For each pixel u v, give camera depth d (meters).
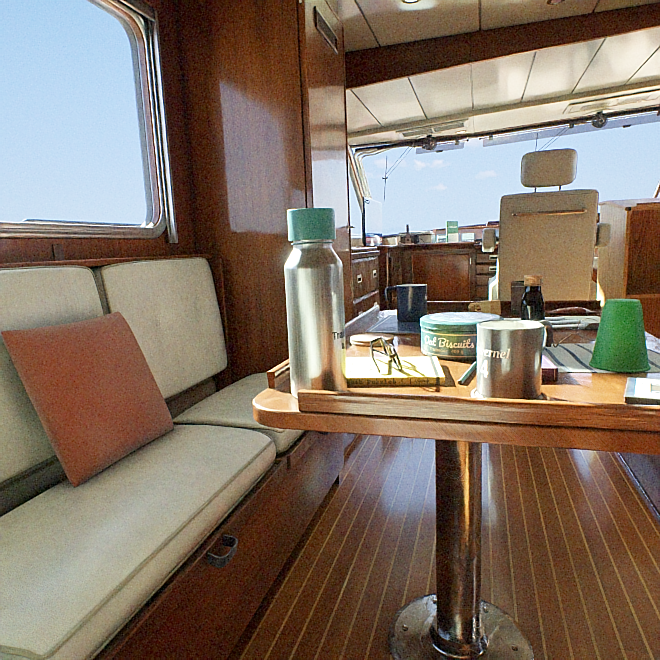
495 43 2.697
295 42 1.795
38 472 1.232
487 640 1.155
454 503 1.070
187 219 1.977
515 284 1.367
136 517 0.907
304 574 1.443
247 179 1.936
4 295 1.073
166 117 1.769
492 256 4.398
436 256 4.537
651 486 1.033
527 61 2.846
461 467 1.052
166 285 1.621
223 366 1.939
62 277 1.237
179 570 0.921
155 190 1.803
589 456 2.135
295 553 1.544
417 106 3.533
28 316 1.119
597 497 1.798
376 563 1.479
